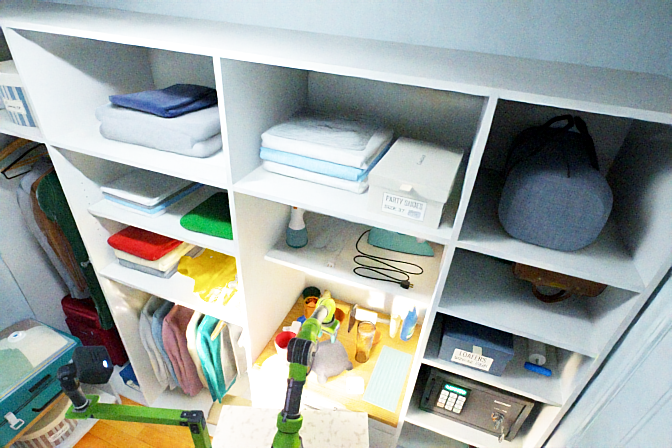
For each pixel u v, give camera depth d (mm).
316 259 1495
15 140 1837
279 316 1820
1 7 1428
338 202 1109
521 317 1102
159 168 1225
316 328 1189
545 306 1148
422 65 937
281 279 1726
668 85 948
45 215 1721
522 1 1135
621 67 1132
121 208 1580
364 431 1398
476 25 1207
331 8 1331
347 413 1452
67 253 1869
